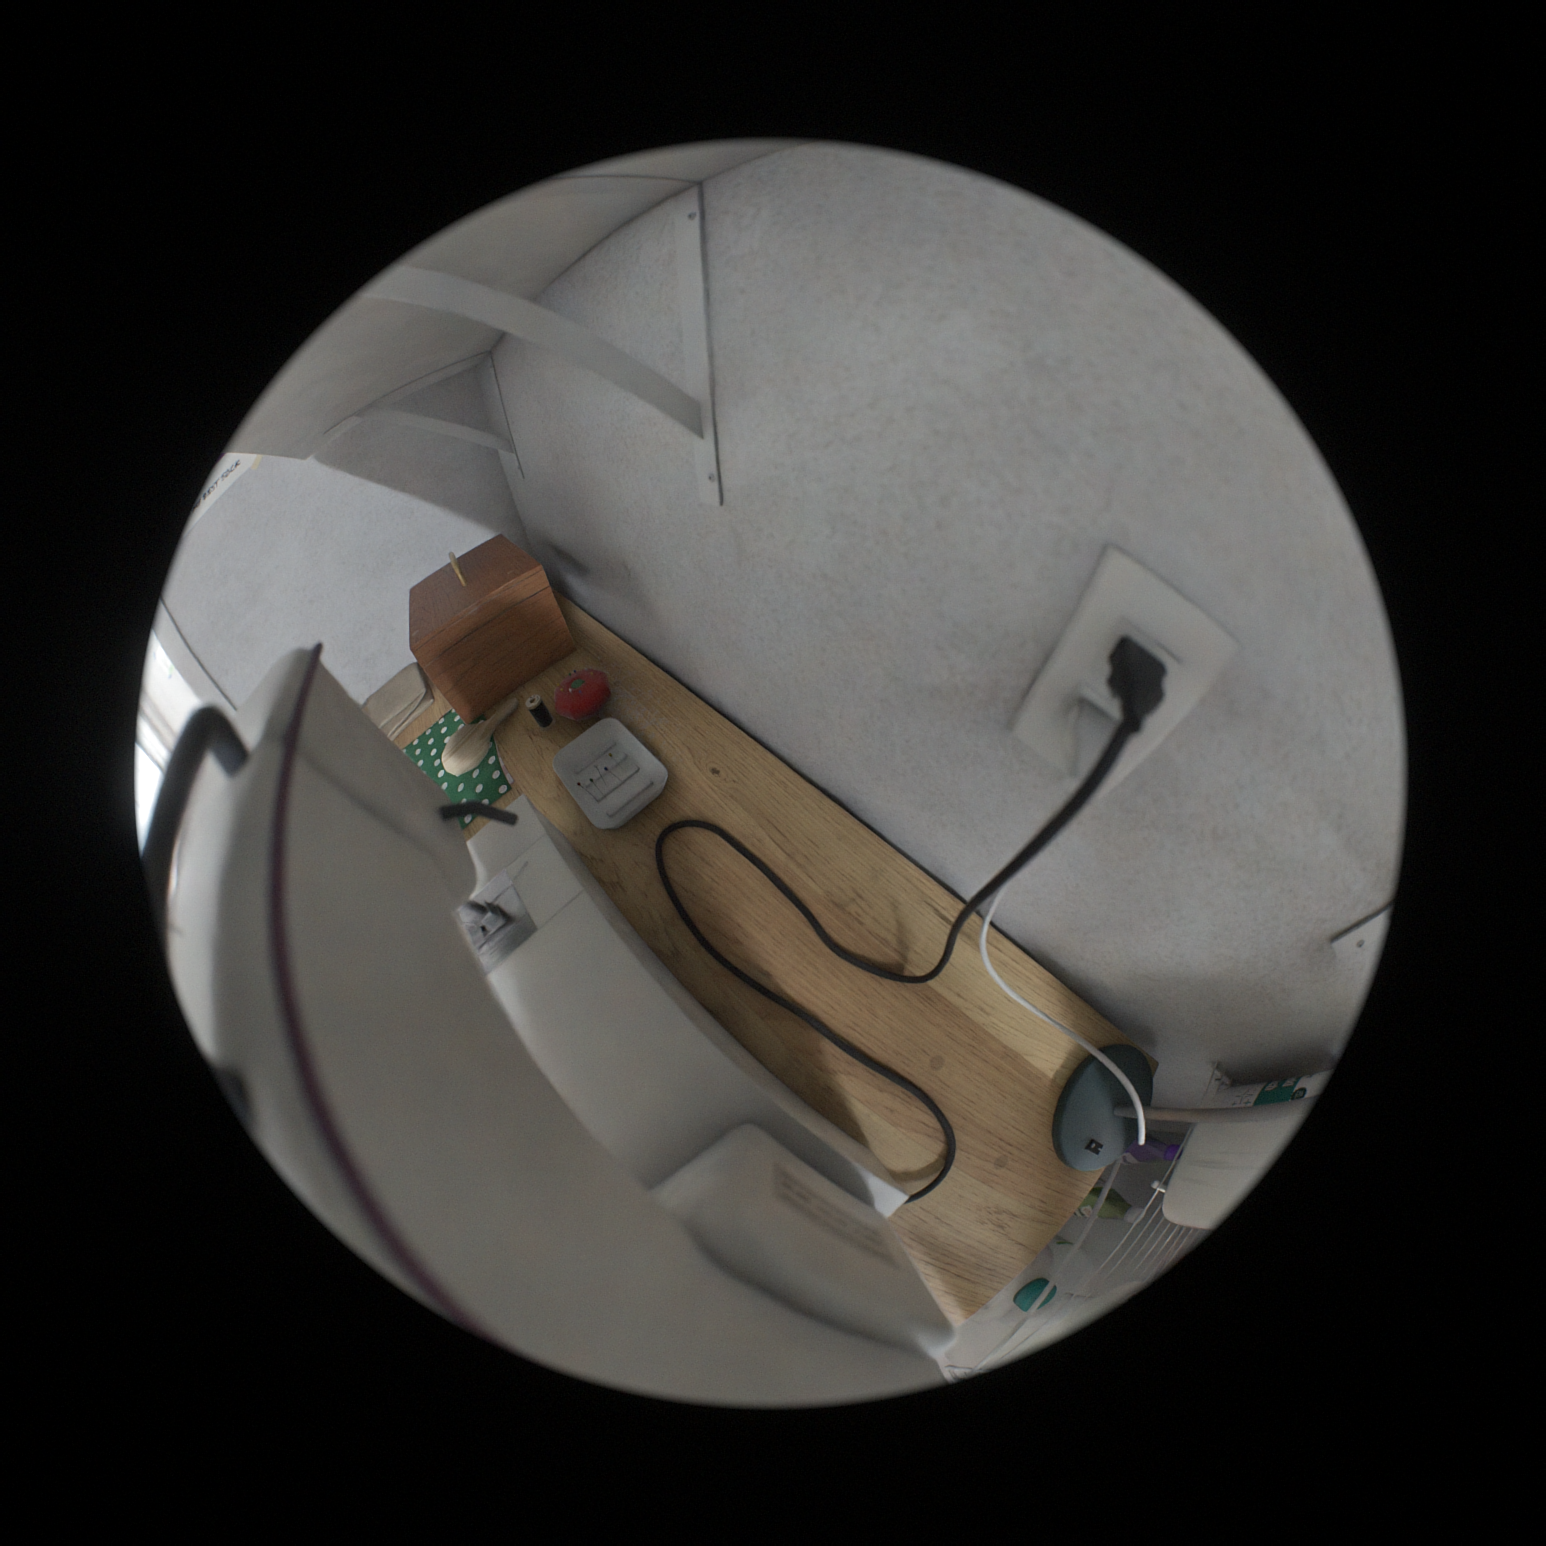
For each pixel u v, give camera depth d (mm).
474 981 89
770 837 350
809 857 339
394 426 258
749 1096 168
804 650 285
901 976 270
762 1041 253
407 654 552
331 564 317
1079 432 75
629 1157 142
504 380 275
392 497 348
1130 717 90
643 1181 133
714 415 177
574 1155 59
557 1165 51
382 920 65
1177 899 145
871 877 327
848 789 368
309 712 69
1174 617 87
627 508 317
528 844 255
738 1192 79
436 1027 58
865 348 100
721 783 383
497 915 214
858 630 233
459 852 148
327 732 78
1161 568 84
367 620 440
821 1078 235
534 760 404
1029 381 72
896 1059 240
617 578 439
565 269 99
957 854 301
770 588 264
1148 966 183
